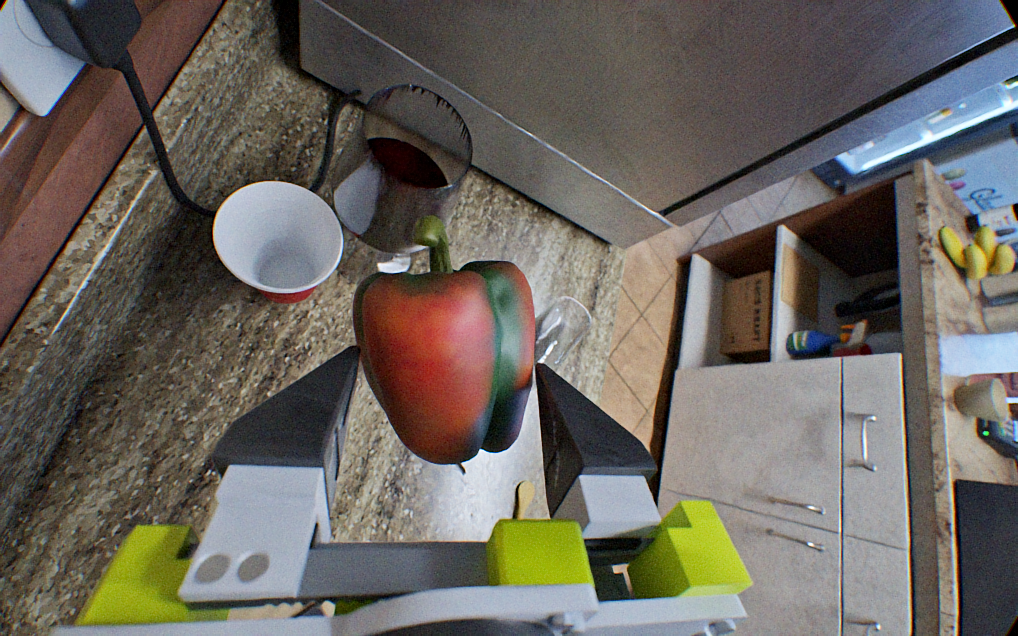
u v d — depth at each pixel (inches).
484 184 18.89
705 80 11.52
